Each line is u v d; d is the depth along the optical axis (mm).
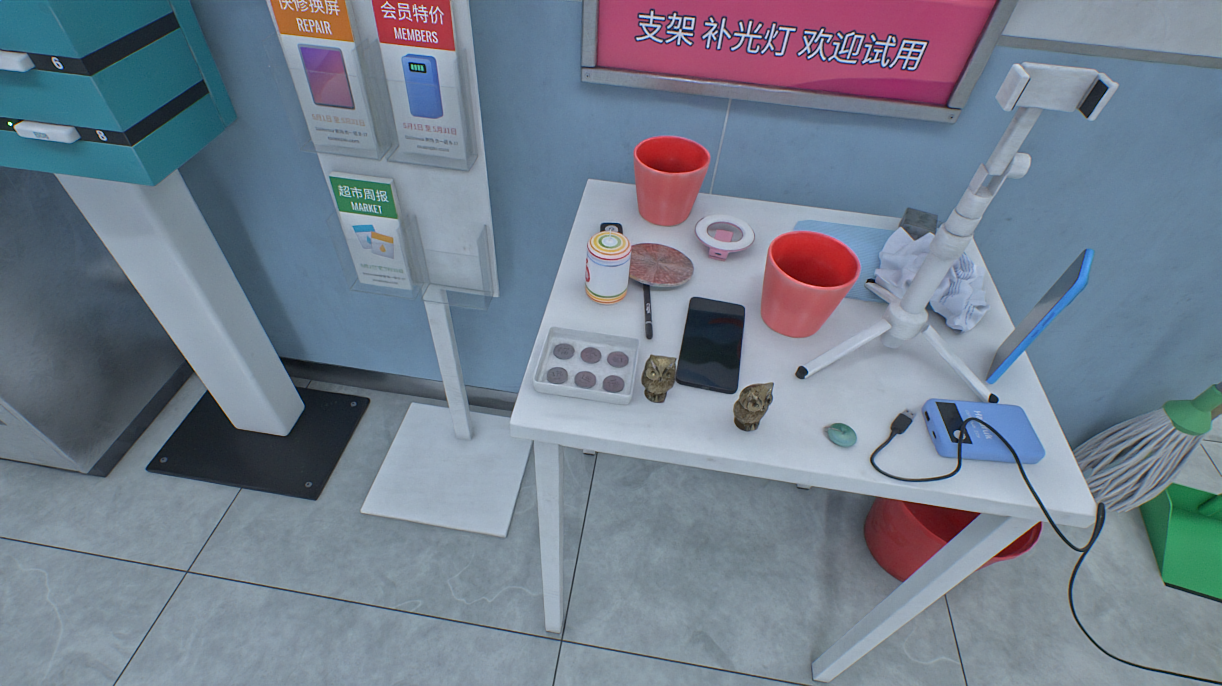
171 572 1223
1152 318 1034
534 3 818
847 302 774
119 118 742
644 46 832
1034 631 1224
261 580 1221
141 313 1390
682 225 874
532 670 1130
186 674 1098
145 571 1222
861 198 954
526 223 1095
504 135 972
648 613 1212
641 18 806
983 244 980
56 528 1275
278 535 1288
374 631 1164
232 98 1000
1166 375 1121
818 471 595
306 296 1342
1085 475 1373
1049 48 761
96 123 746
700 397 653
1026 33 754
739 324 721
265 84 972
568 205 1052
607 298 738
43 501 1315
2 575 1203
